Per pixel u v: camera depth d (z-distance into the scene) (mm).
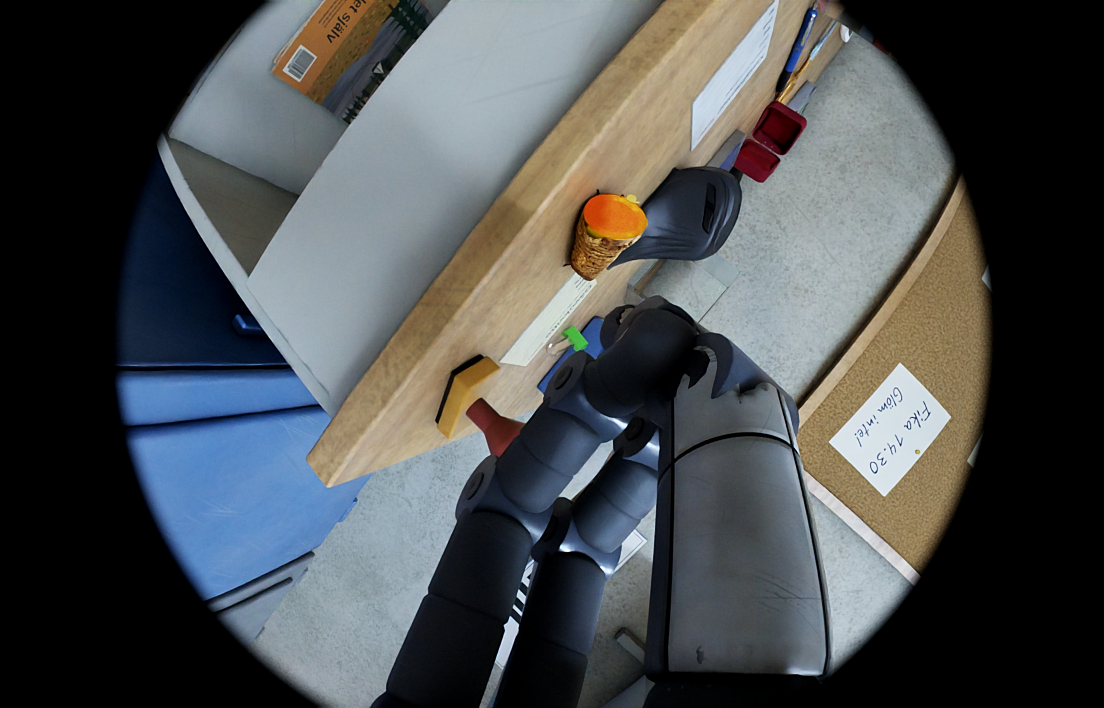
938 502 502
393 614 741
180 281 327
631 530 92
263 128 455
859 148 585
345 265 232
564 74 204
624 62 181
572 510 94
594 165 197
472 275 193
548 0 211
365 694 749
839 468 553
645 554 629
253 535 415
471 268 194
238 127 428
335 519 598
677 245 312
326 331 232
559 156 186
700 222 301
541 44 209
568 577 84
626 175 240
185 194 313
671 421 62
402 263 221
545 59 208
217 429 271
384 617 746
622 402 79
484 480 88
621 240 207
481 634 67
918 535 507
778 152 454
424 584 727
